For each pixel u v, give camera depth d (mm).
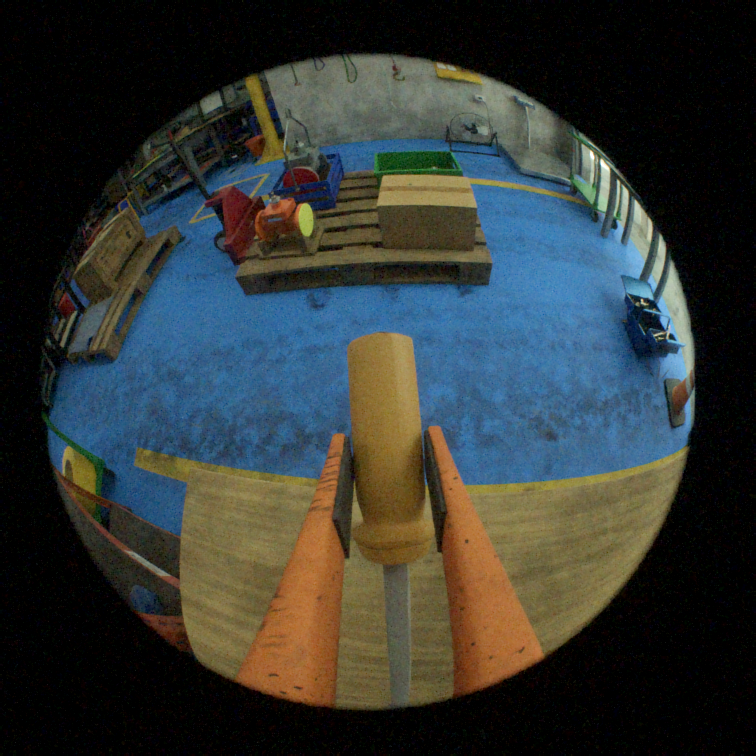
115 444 1255
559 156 1996
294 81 1591
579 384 1057
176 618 208
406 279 1382
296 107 1974
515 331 1207
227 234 1507
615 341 1107
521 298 1279
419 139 2311
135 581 333
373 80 1646
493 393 1105
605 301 1211
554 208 1595
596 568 140
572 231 1471
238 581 180
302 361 1288
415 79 1573
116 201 4224
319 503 66
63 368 1773
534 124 1714
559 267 1341
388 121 2159
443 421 1089
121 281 1761
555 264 1353
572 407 1023
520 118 1719
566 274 1315
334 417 1156
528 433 1016
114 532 882
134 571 344
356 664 141
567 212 1571
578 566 147
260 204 1730
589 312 1196
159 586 334
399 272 1408
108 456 1229
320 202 1504
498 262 1395
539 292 1282
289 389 1237
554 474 930
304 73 1476
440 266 1394
